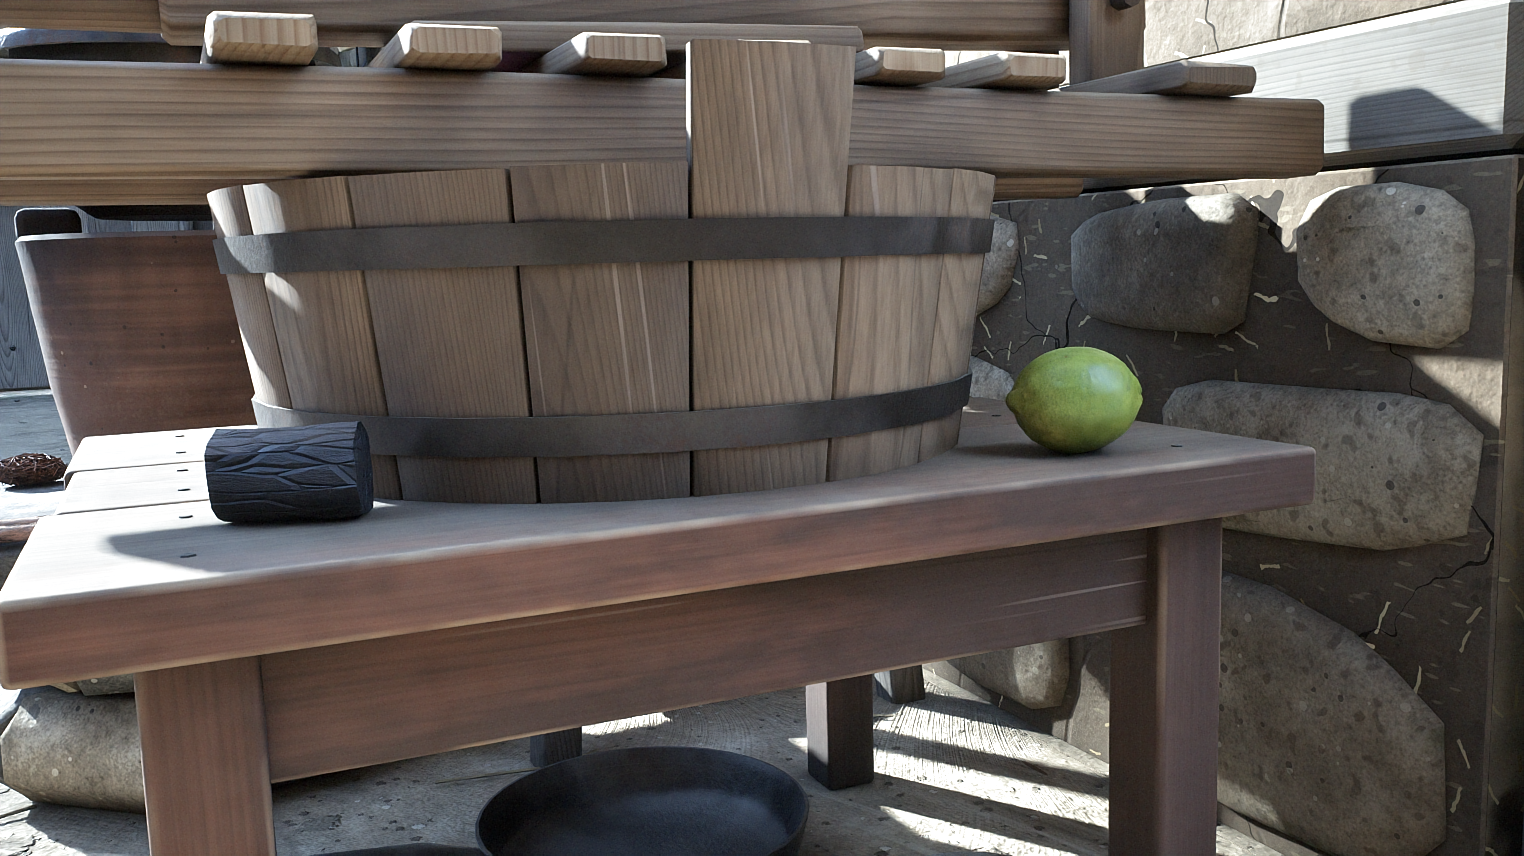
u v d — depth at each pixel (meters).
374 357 0.584
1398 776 0.830
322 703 0.520
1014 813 1.029
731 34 0.705
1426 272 0.783
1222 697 0.959
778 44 0.548
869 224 0.592
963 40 0.826
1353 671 0.854
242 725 0.496
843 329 0.601
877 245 0.599
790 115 0.559
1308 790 0.893
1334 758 0.870
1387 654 0.847
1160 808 0.705
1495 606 0.775
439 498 0.594
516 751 1.191
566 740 1.144
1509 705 0.790
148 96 0.545
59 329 1.077
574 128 0.619
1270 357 0.917
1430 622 0.815
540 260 0.549
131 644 0.450
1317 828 0.891
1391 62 0.807
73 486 0.669
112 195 0.728
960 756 1.149
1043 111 0.724
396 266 0.563
